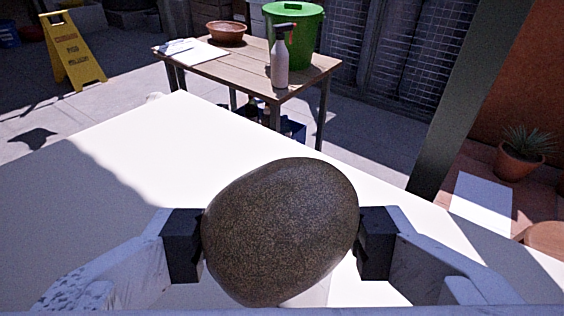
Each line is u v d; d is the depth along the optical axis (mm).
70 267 409
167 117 716
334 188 77
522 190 1767
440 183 577
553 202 1697
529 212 1633
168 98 789
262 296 74
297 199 73
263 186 76
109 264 70
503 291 62
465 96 475
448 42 2065
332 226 74
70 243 438
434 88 2281
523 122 1915
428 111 2444
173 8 3531
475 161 1970
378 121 2334
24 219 470
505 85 1875
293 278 73
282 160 86
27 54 3239
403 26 2226
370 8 2307
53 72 2637
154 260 81
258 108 1671
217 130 677
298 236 70
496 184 1799
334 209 74
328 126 2260
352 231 79
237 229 72
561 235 958
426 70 2126
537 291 398
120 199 508
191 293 385
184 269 87
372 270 88
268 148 629
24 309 364
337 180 79
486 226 1548
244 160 597
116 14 3887
